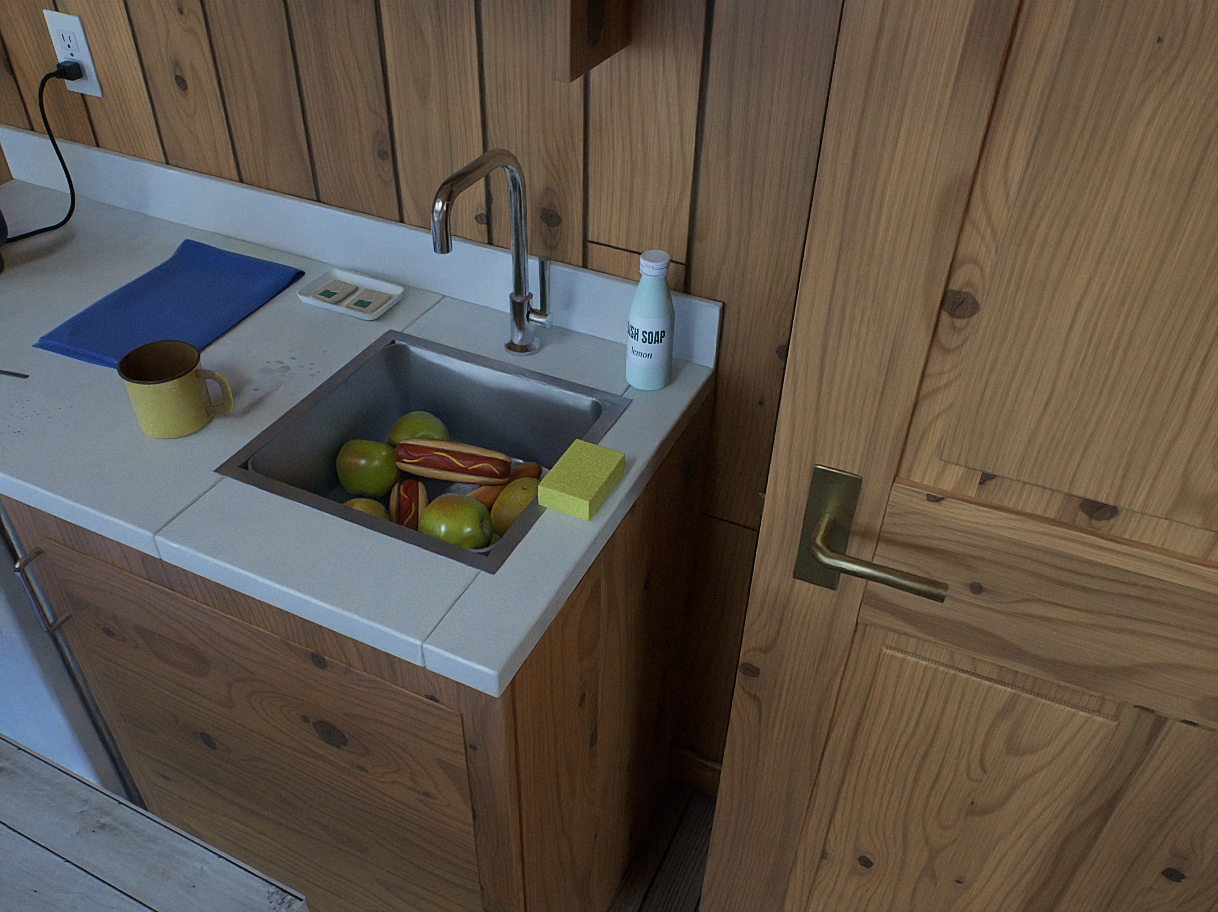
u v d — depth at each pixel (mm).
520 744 999
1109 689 922
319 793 1215
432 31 1189
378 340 1303
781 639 1055
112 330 1298
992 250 743
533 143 1217
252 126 1395
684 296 1234
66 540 1127
